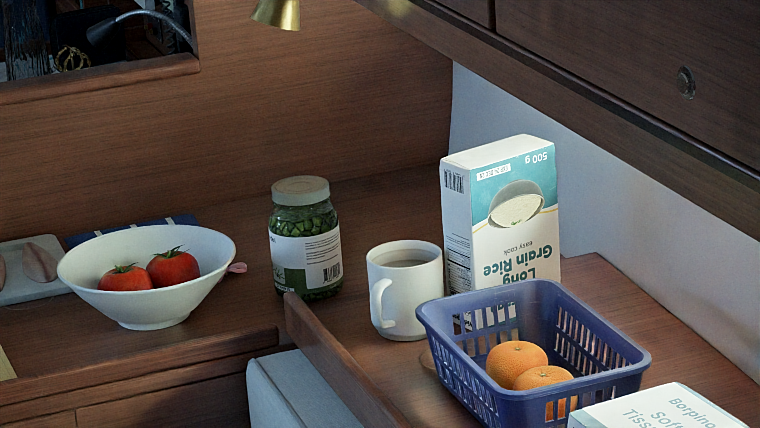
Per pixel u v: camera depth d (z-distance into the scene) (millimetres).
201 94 2387
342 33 2432
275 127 2441
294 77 2427
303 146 2464
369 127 2491
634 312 1916
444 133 2536
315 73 2437
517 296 1813
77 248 2110
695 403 1439
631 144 1369
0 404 1884
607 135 1406
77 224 2382
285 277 2086
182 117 2388
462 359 1653
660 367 1785
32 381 1889
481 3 1604
